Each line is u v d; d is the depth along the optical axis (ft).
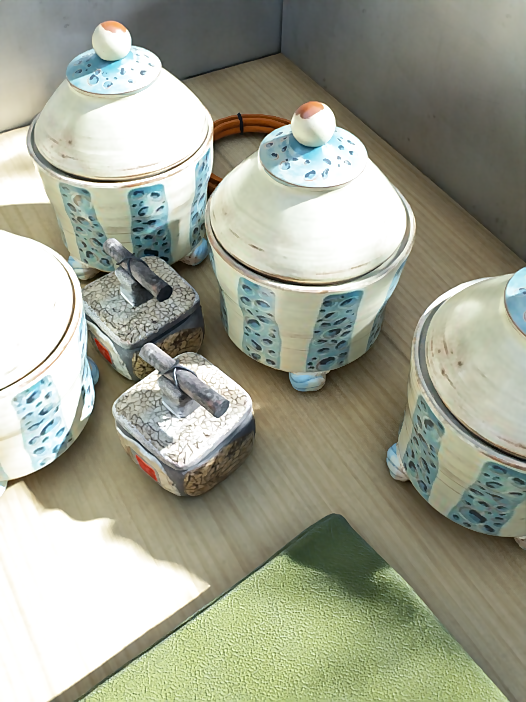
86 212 2.348
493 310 1.685
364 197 1.967
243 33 3.621
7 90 3.174
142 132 2.220
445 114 2.873
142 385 2.074
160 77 2.280
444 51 2.730
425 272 2.761
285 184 1.914
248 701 1.636
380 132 3.315
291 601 1.784
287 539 2.052
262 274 2.011
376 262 2.003
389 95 3.143
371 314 2.170
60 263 2.017
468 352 1.686
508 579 1.986
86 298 2.288
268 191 1.952
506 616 1.919
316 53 3.516
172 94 2.297
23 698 1.759
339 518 1.954
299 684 1.658
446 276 2.750
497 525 1.918
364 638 1.731
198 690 1.658
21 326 1.732
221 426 1.990
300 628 1.737
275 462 2.213
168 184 2.307
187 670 1.685
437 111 2.908
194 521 2.081
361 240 1.965
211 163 2.494
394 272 2.051
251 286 2.026
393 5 2.877
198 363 2.129
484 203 2.882
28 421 1.858
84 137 2.210
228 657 1.700
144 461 2.026
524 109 2.497
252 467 2.200
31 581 1.953
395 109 3.146
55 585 1.948
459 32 2.619
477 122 2.731
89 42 3.220
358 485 2.168
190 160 2.326
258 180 1.979
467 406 1.667
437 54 2.771
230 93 3.544
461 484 1.834
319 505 2.123
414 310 2.632
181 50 3.503
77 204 2.329
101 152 2.212
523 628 1.898
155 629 1.880
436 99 2.883
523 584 1.977
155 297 2.118
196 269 2.743
